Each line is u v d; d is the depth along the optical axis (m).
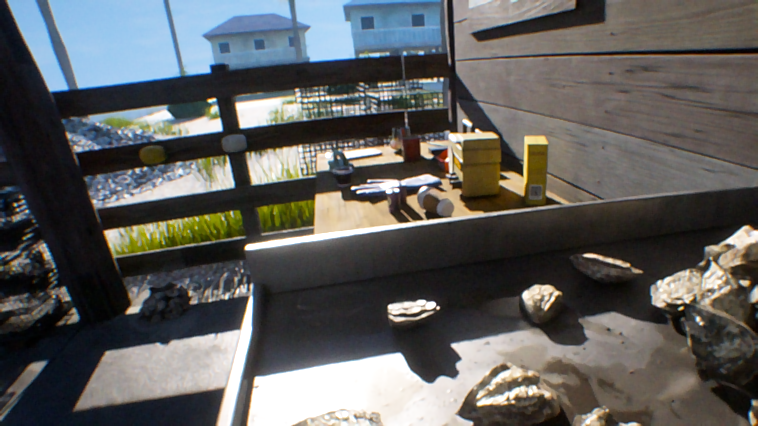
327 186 1.475
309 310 0.451
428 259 0.514
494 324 0.410
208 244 2.483
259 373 0.359
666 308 0.392
